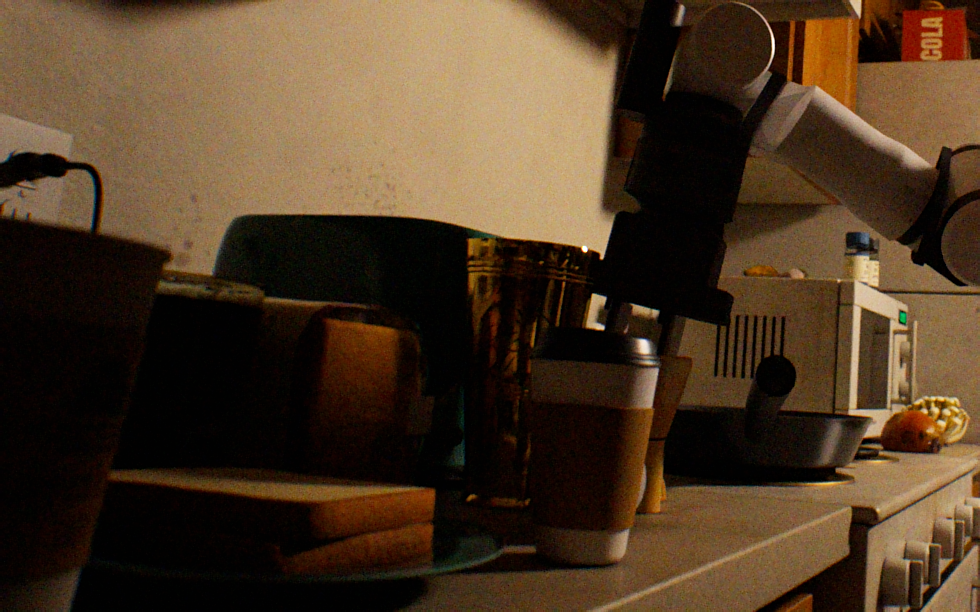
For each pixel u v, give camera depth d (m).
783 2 1.766
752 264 2.178
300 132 1.070
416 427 0.577
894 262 2.099
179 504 0.343
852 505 0.813
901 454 1.525
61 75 0.795
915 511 1.016
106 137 0.837
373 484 0.420
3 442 0.209
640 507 0.678
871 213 0.841
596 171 1.738
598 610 0.388
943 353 2.028
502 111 1.459
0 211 0.735
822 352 1.622
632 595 0.419
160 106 0.893
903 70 2.195
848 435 0.979
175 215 0.908
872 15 2.351
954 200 0.824
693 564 0.499
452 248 0.751
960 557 1.127
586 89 1.707
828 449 0.962
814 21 1.849
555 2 1.609
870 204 0.836
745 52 0.781
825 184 0.844
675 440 0.947
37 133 0.768
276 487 0.376
